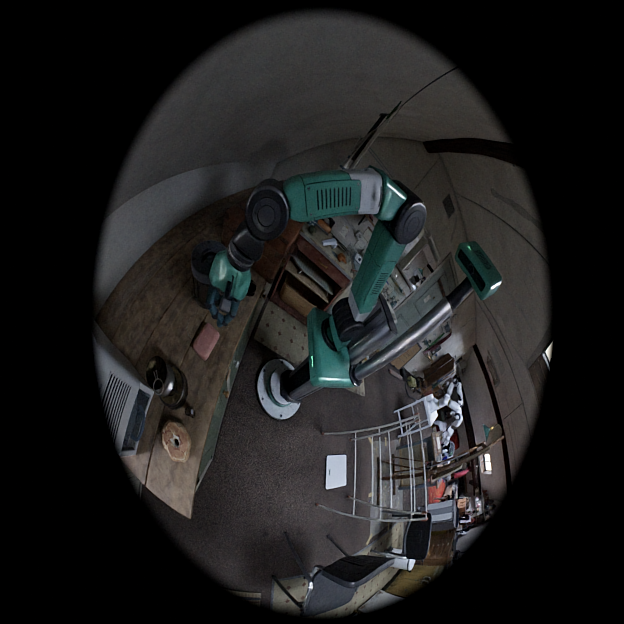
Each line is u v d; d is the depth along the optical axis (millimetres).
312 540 568
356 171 178
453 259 1441
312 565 390
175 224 356
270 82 153
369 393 2027
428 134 536
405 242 265
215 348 352
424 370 3257
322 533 644
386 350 477
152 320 207
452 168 713
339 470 1104
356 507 943
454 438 2978
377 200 192
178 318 287
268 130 428
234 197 742
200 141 202
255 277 591
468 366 2988
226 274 204
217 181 523
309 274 1420
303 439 1111
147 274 216
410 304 2068
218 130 224
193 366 278
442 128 347
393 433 1931
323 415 1373
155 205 193
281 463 879
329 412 1437
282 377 1144
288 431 1069
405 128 566
